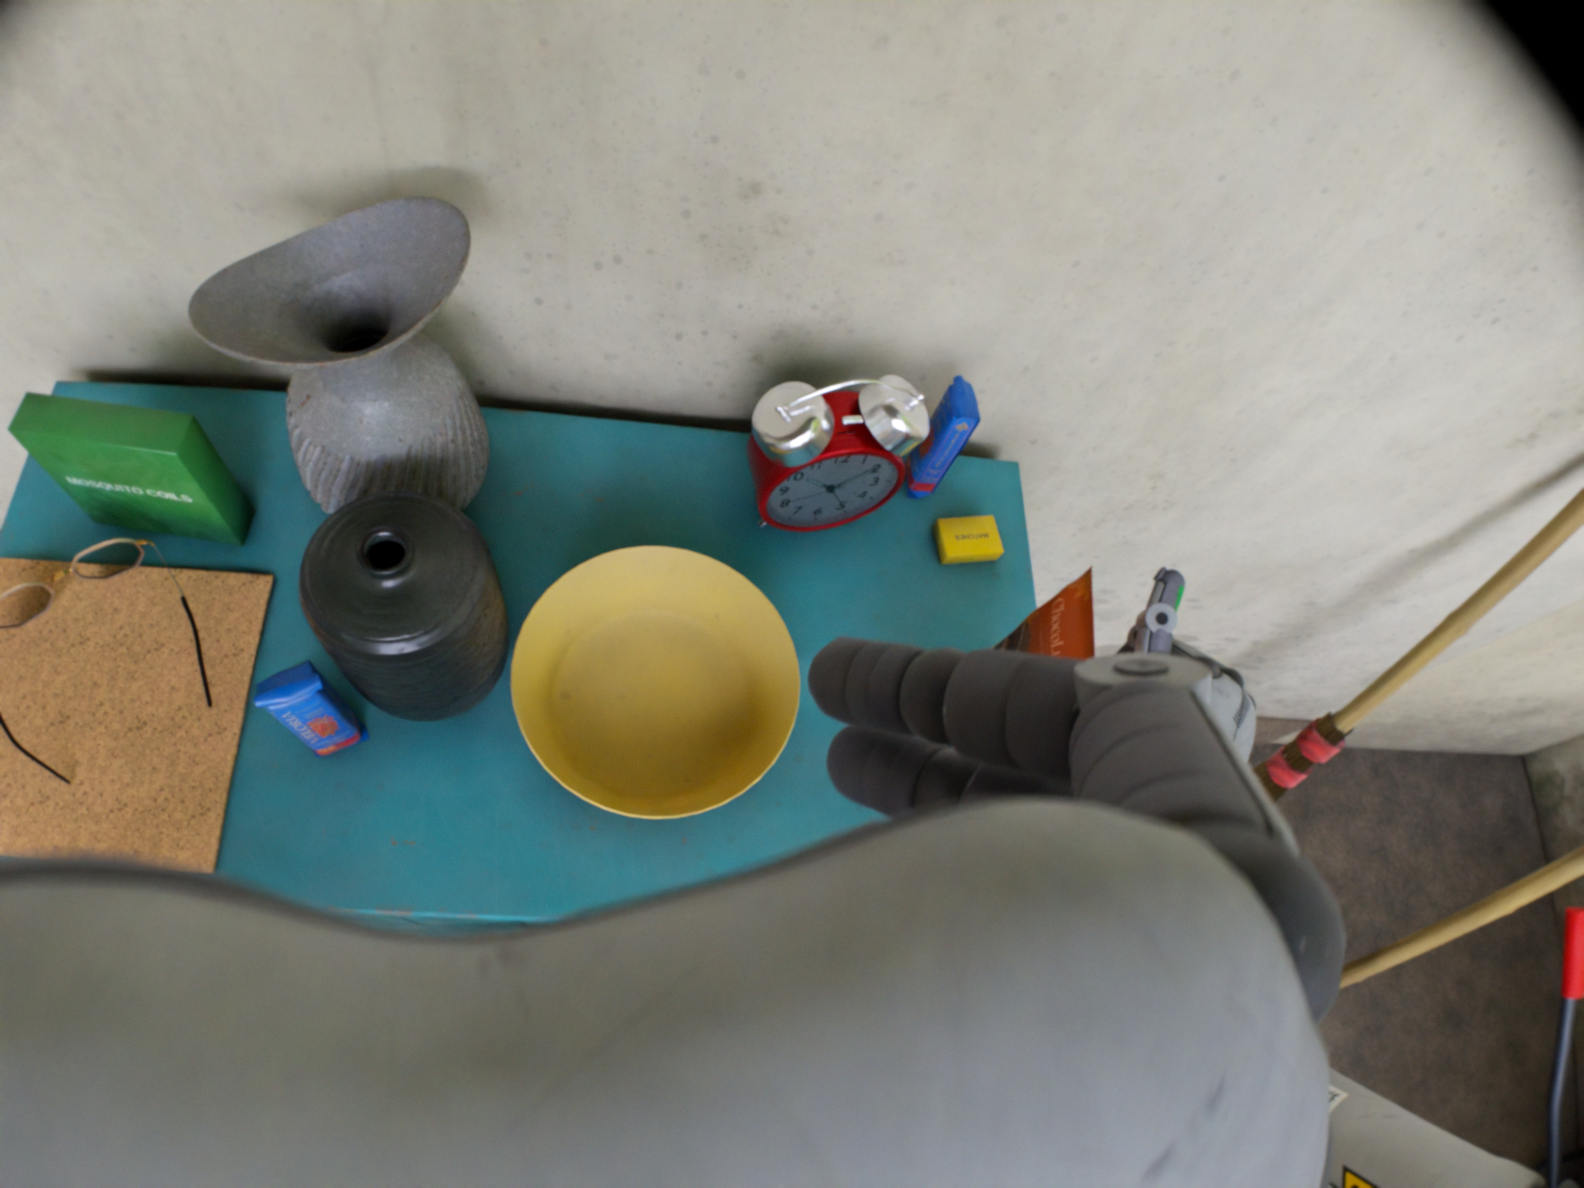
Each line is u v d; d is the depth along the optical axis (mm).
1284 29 420
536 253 597
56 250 570
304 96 475
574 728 627
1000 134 502
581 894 594
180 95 466
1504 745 1744
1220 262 585
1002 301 633
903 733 136
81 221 548
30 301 616
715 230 578
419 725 618
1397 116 459
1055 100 478
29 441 528
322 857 576
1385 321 624
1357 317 623
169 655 602
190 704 592
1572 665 1292
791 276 616
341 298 507
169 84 459
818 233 579
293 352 463
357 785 596
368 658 478
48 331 649
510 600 661
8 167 497
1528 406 700
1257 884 59
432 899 578
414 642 477
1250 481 844
